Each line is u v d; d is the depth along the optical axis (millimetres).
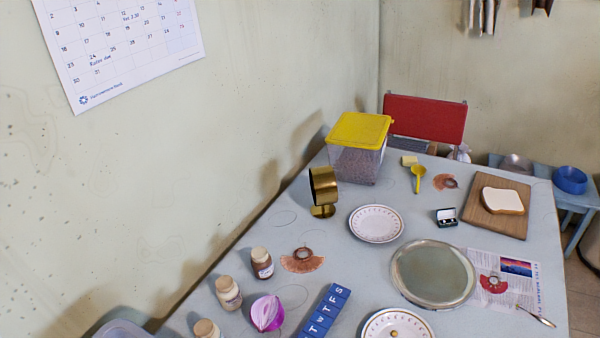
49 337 441
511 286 623
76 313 486
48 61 383
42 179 409
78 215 472
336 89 1314
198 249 760
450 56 1569
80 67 425
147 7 500
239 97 783
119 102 503
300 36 974
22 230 390
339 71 1304
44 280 428
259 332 568
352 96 1503
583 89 1294
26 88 364
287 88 973
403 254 738
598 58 1189
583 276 1343
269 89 890
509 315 568
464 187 924
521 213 775
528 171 1410
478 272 668
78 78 426
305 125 1133
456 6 1422
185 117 643
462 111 1247
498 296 609
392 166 1049
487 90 1561
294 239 814
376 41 1672
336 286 659
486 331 549
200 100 670
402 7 1555
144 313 634
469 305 604
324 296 642
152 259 634
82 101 440
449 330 565
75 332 486
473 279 647
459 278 662
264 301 611
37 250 414
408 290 654
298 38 966
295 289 686
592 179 1385
